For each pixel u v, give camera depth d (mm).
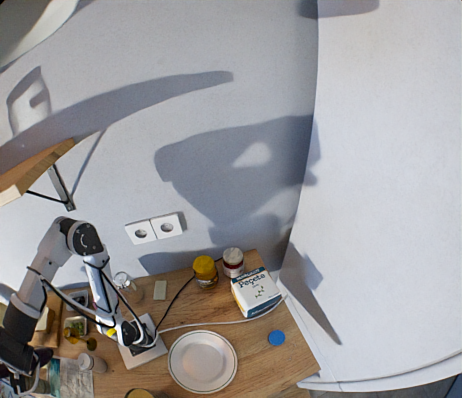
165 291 576
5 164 212
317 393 743
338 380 408
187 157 423
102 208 416
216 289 595
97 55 208
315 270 533
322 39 253
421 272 189
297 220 589
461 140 95
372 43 161
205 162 447
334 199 400
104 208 419
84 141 304
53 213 358
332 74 281
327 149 381
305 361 378
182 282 616
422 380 112
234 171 490
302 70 360
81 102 253
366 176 293
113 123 312
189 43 263
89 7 124
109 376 312
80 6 111
